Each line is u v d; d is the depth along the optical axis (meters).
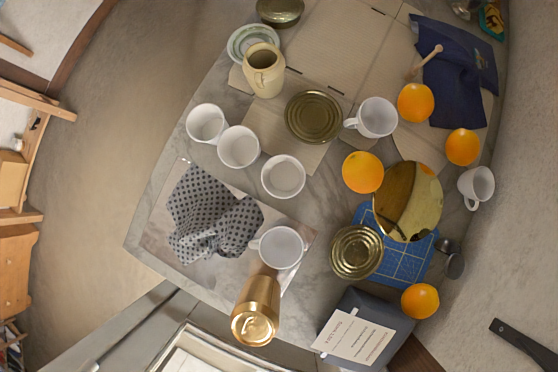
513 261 0.231
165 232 0.359
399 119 0.364
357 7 0.373
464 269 0.322
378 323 0.280
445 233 0.360
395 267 0.354
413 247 0.356
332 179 0.363
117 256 1.104
